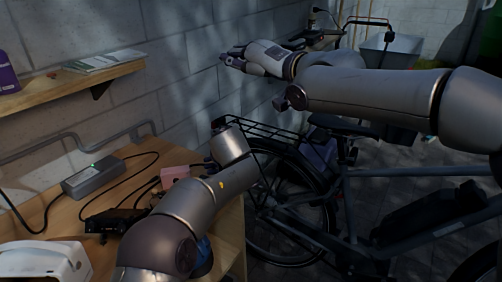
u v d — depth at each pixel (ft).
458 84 0.902
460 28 14.068
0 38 2.450
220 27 4.807
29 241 1.880
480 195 3.184
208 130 5.239
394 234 3.801
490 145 0.826
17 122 2.708
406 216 3.646
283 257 5.133
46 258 1.916
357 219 6.223
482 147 0.846
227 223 3.708
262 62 1.857
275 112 7.440
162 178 2.951
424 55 15.343
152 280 1.039
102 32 3.171
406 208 3.772
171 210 1.250
